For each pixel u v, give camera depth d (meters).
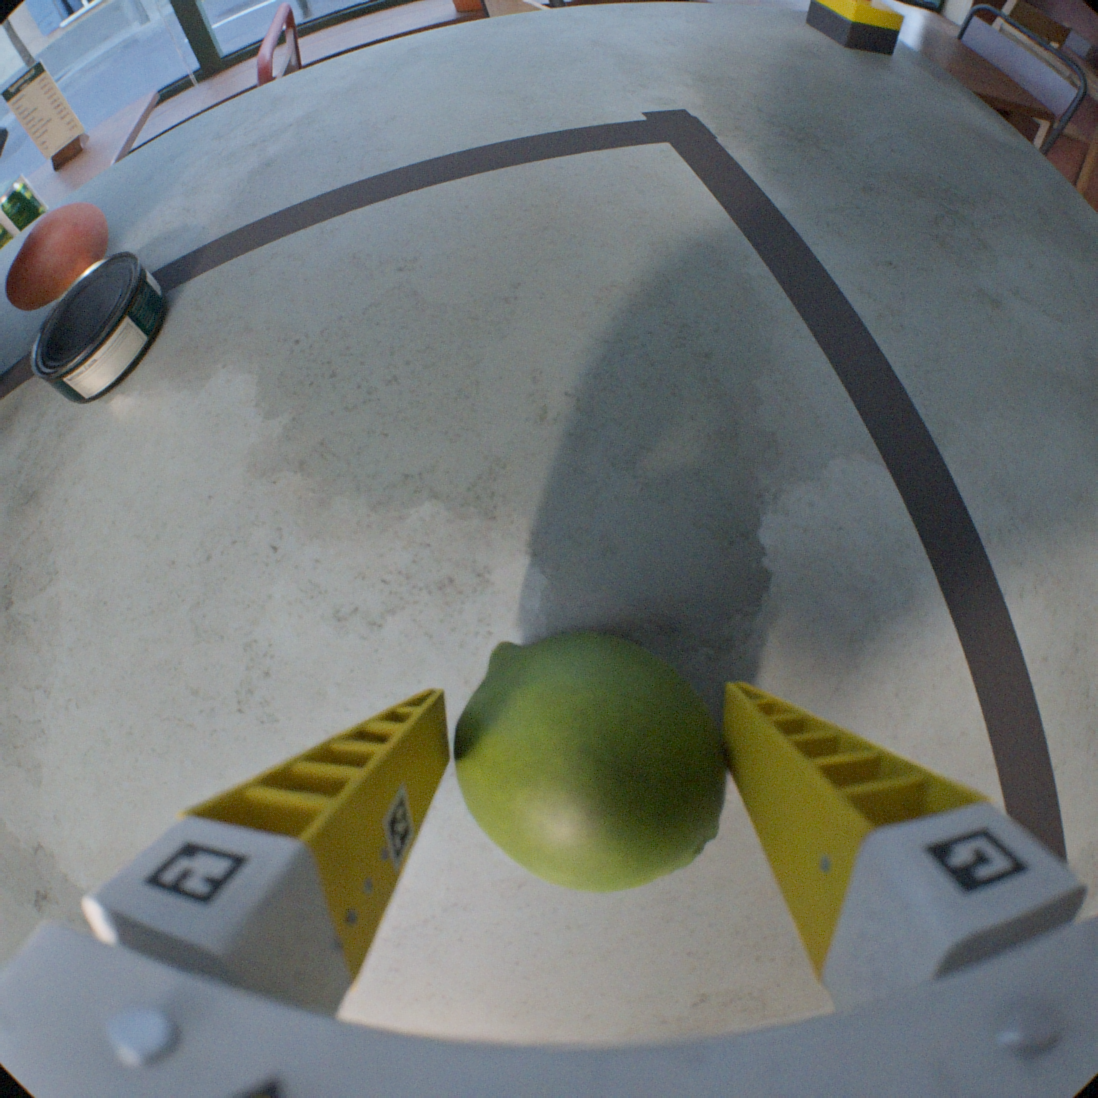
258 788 0.072
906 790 0.066
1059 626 0.161
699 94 0.277
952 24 0.960
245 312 0.230
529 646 0.141
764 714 0.112
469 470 0.194
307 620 0.180
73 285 0.216
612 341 0.209
